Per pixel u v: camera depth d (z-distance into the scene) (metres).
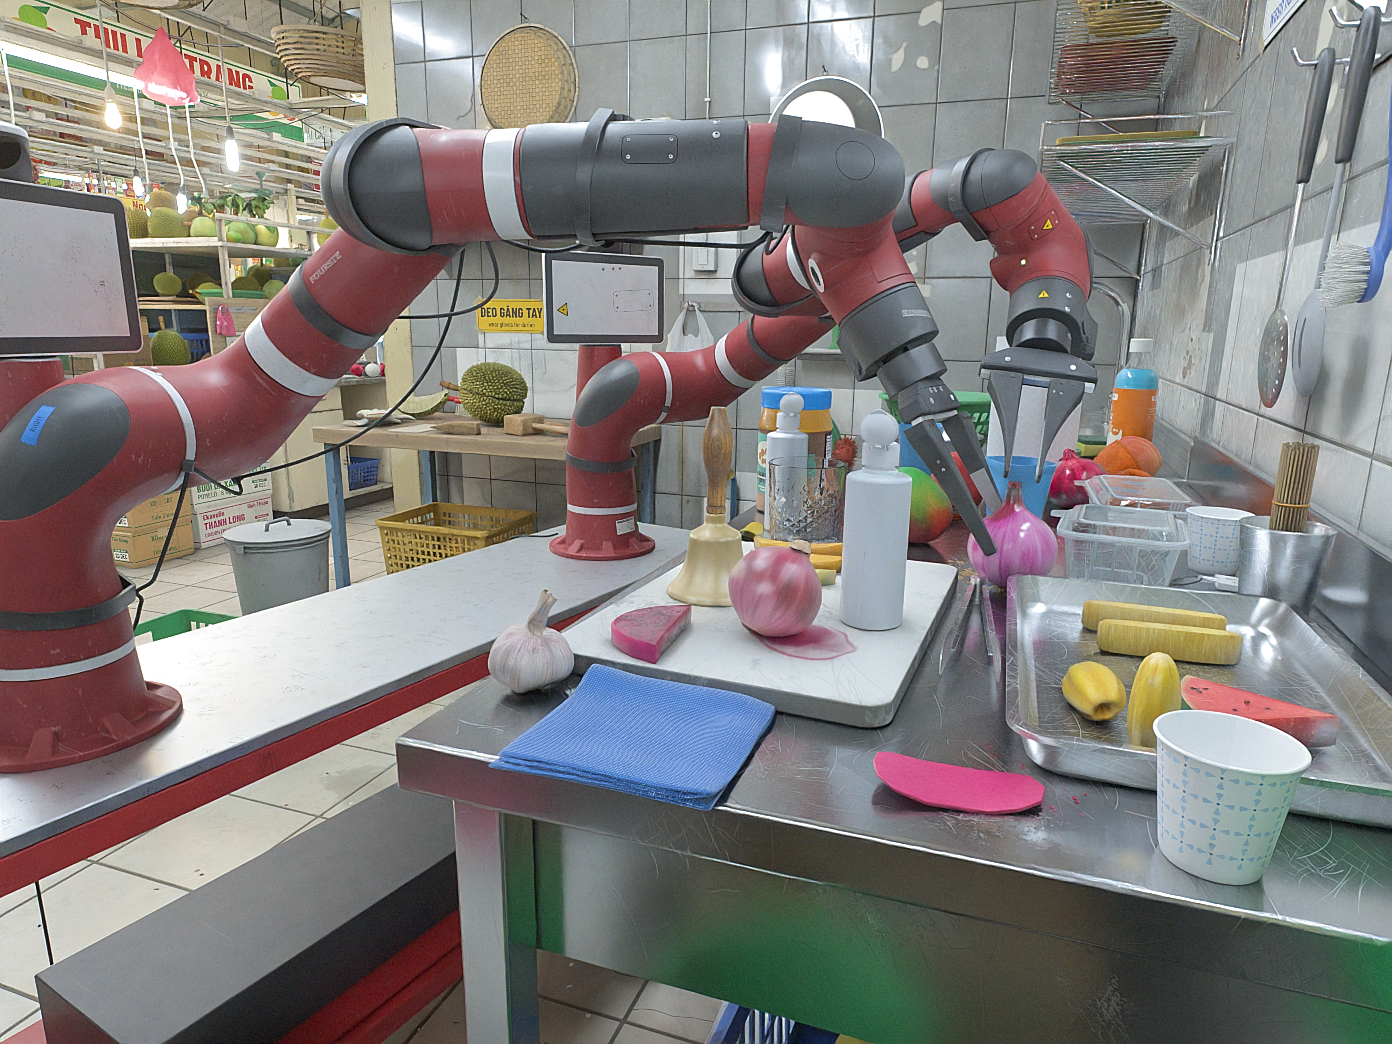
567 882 0.570
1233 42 1.492
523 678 0.566
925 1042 0.505
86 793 0.820
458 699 0.575
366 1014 1.148
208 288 5.120
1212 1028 0.447
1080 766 0.475
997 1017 0.486
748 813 0.450
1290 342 1.006
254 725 0.961
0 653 0.862
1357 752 0.515
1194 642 0.648
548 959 1.554
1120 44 1.938
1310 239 0.970
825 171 0.693
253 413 0.973
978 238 1.011
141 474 0.864
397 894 1.236
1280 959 0.375
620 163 0.694
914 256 2.713
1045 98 2.388
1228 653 0.643
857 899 0.500
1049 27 2.464
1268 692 0.599
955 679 0.619
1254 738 0.419
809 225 0.727
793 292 1.234
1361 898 0.386
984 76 2.544
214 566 3.963
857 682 0.570
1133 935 0.394
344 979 1.174
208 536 4.282
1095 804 0.459
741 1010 0.896
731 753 0.496
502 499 3.413
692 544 0.736
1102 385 2.611
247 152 7.992
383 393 5.370
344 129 6.950
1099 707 0.549
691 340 2.964
